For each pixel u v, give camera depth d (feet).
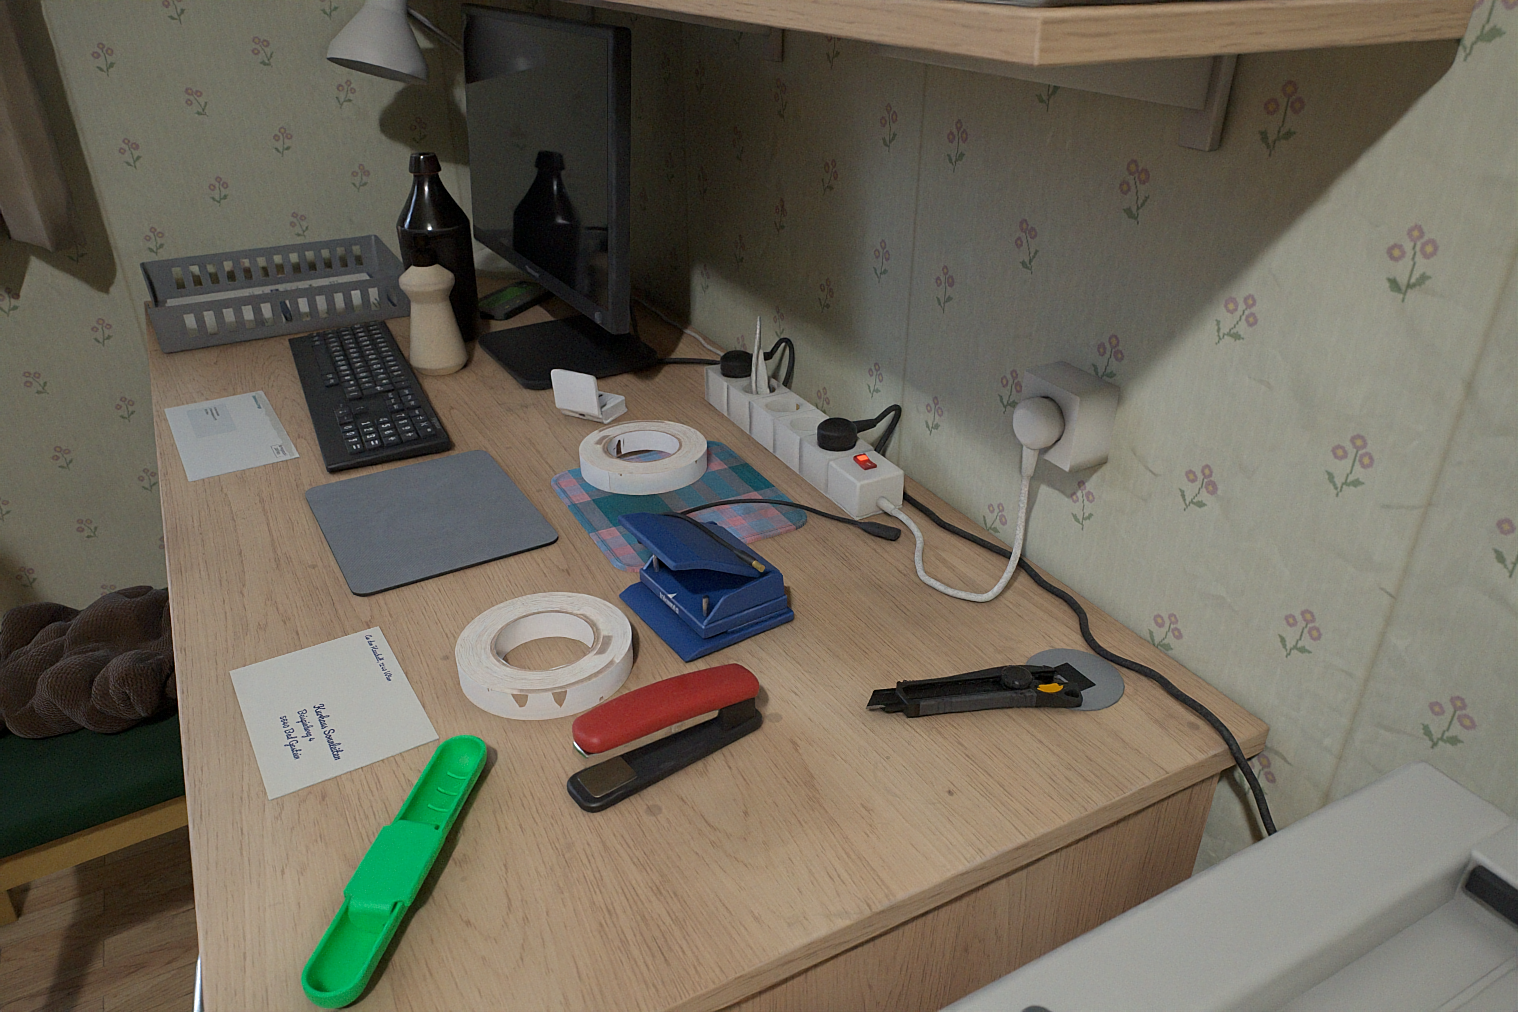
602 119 3.591
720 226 4.551
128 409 5.644
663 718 2.279
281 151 5.471
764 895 2.074
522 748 2.443
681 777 2.361
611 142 3.569
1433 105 1.894
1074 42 1.393
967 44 1.483
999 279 3.034
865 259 3.620
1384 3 1.645
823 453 3.494
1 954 4.784
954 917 2.260
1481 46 1.805
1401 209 1.986
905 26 1.594
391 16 4.728
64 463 5.607
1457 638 2.080
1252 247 2.285
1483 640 2.036
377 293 5.356
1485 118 1.825
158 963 4.745
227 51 5.175
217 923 2.012
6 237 4.900
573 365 4.448
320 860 2.148
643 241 5.369
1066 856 2.380
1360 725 2.319
